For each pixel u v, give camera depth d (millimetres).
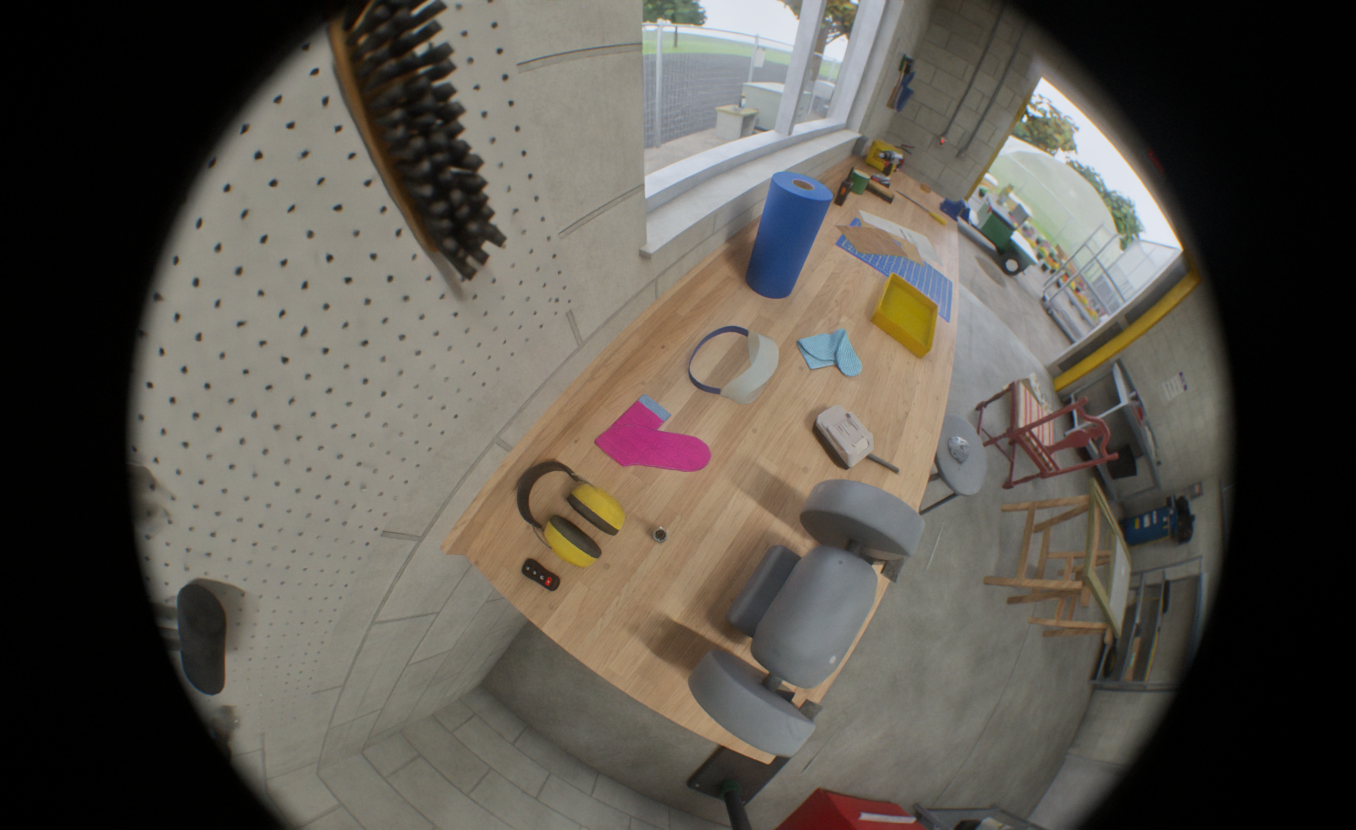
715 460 557
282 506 133
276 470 122
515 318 315
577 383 529
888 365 656
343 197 85
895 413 612
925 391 641
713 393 573
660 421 574
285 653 127
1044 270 3154
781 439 577
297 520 152
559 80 148
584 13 92
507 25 65
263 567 111
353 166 76
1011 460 1516
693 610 471
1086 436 767
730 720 250
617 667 431
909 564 1352
